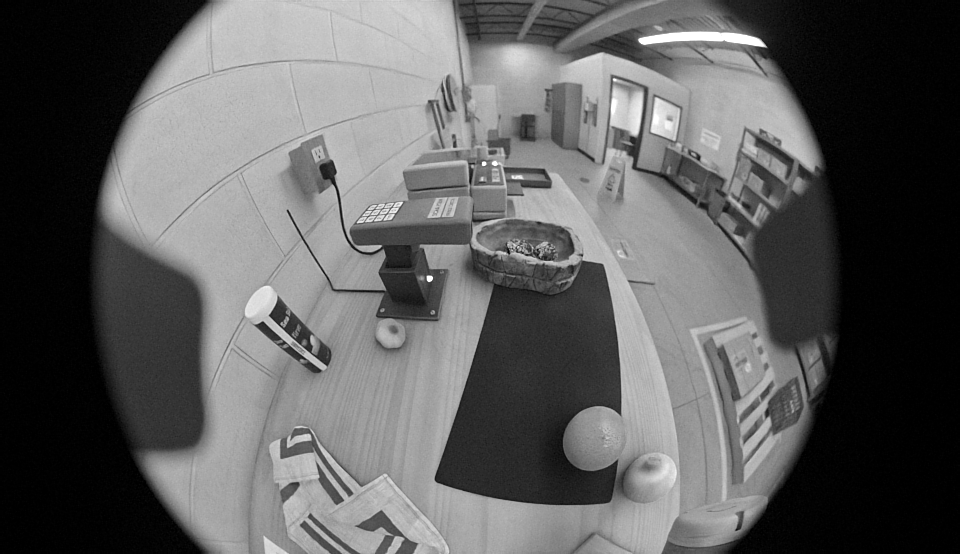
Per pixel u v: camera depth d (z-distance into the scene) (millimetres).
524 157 3997
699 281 1347
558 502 146
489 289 393
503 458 199
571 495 148
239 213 216
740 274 1261
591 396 235
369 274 454
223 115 118
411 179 478
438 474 189
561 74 4208
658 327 1151
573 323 321
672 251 1685
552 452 195
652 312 1246
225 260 197
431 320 354
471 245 379
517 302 363
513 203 619
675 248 1715
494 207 517
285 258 338
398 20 516
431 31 976
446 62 1566
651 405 202
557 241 405
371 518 135
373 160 649
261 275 277
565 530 115
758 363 458
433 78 1214
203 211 142
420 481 184
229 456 115
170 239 87
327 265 475
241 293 231
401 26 564
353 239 273
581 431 162
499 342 314
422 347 322
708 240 1779
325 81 324
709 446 442
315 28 190
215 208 164
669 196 2731
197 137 87
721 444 390
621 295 348
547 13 2112
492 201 506
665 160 3236
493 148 3732
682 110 2164
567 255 365
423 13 741
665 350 1020
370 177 647
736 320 930
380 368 300
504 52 4034
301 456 174
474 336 329
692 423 618
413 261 337
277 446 180
